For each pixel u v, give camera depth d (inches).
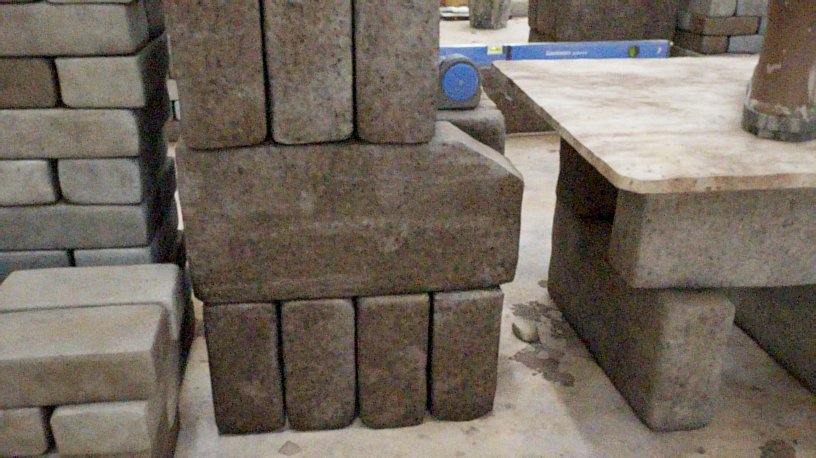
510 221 38.54
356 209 37.08
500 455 40.57
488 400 42.73
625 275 40.75
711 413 42.11
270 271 37.82
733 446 41.48
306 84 33.97
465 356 41.23
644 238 38.62
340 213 37.05
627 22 107.43
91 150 37.78
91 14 35.22
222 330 38.67
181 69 32.68
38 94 36.62
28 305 34.61
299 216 36.81
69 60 36.00
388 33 33.50
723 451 41.10
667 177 30.19
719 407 44.66
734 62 51.77
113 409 31.74
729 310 39.33
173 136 90.31
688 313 38.89
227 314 38.33
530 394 45.58
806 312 45.81
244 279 37.80
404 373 40.93
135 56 36.57
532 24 118.39
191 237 36.53
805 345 46.07
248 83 33.32
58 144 37.48
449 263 39.06
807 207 39.04
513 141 92.71
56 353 30.95
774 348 49.05
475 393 42.37
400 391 41.39
